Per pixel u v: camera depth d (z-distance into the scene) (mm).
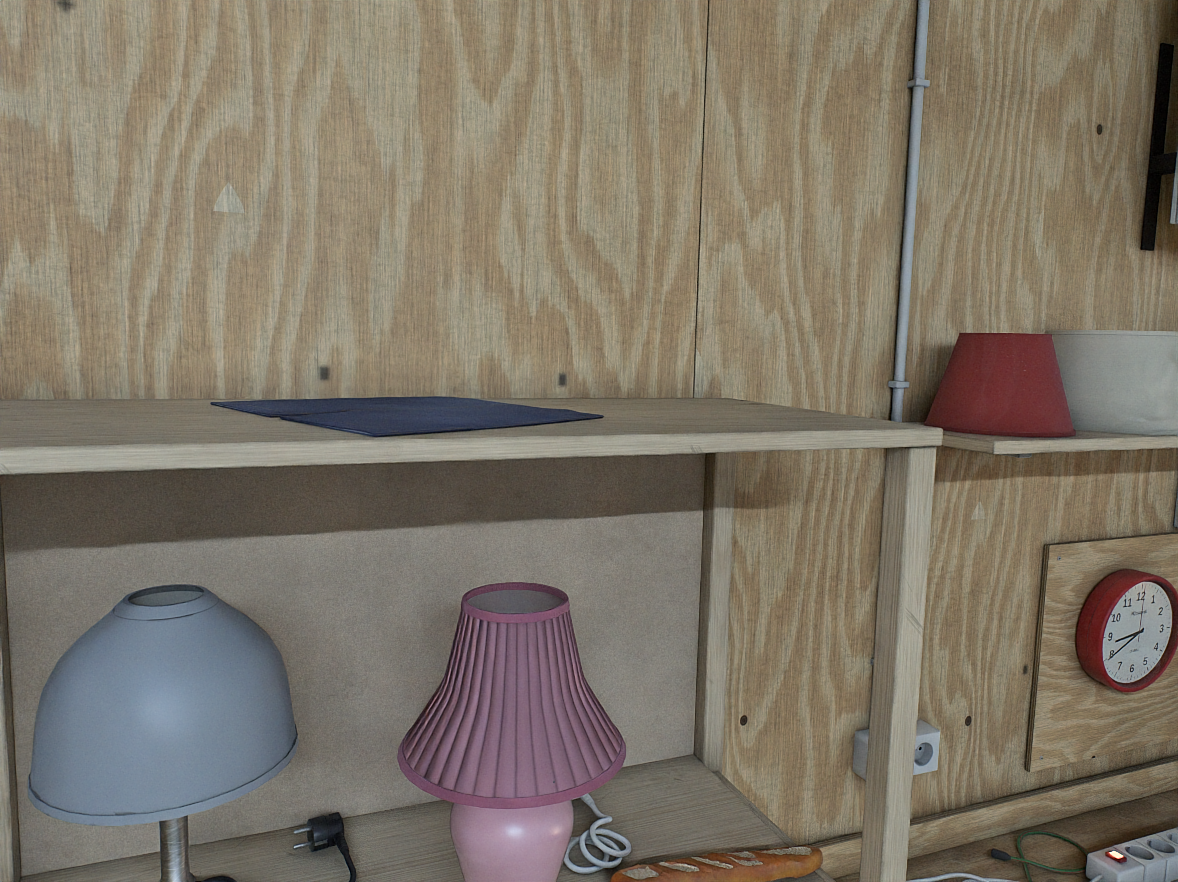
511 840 771
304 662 1002
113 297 905
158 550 929
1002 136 1338
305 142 958
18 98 854
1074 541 1499
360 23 966
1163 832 1436
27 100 857
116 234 899
